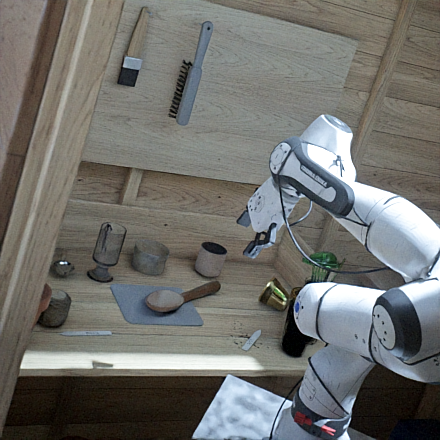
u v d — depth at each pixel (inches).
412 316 51.60
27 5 24.94
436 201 117.27
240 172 99.24
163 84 91.26
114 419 105.60
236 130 97.12
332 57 99.54
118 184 95.20
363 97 106.02
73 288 85.22
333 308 62.70
